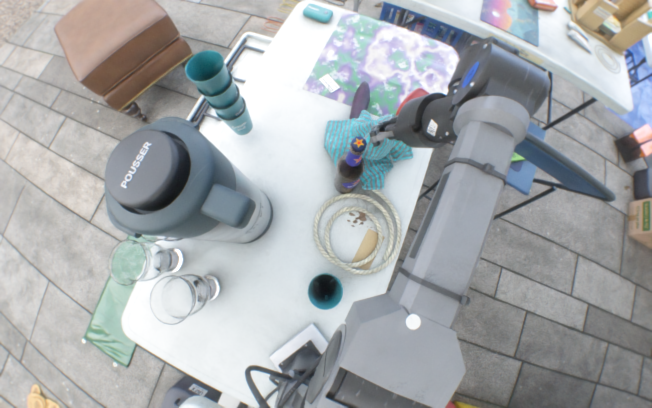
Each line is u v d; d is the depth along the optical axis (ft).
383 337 0.439
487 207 0.471
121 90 3.684
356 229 1.795
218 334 1.614
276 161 1.908
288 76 2.094
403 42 2.198
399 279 0.519
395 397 0.443
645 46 3.979
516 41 2.278
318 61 2.133
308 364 1.346
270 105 2.024
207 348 1.590
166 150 0.714
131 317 1.621
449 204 0.478
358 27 2.228
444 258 0.456
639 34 2.042
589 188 1.891
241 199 0.793
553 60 2.241
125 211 0.732
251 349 1.597
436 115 0.818
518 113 0.463
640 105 5.116
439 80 2.098
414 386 0.428
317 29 2.229
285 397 0.953
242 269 1.719
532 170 2.942
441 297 0.443
